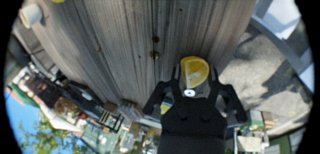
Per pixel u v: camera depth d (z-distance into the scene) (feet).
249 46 2.654
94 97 1.568
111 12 0.469
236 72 3.586
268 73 3.005
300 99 2.950
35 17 0.455
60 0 0.399
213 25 0.394
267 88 3.528
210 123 0.333
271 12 1.113
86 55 0.828
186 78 0.535
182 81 0.738
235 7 0.303
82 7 0.466
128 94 1.169
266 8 1.155
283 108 3.991
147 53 0.632
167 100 0.931
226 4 0.309
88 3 0.442
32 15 0.416
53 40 0.798
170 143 0.264
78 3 0.446
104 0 0.420
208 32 0.427
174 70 0.579
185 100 0.423
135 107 1.240
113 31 0.564
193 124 0.347
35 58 1.025
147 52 0.626
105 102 1.778
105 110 1.551
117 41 0.618
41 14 0.507
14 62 0.732
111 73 0.945
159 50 0.590
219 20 0.368
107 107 1.573
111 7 0.446
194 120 0.356
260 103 4.414
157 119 0.413
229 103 0.387
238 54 3.019
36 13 0.446
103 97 1.584
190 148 0.228
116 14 0.474
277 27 1.228
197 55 0.541
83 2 0.439
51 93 4.215
